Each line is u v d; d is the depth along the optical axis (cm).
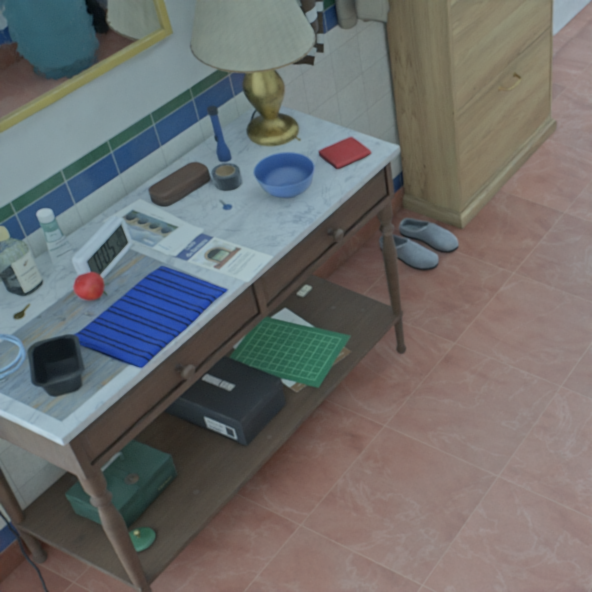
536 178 404.4
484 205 390.5
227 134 281.2
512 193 396.8
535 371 328.5
